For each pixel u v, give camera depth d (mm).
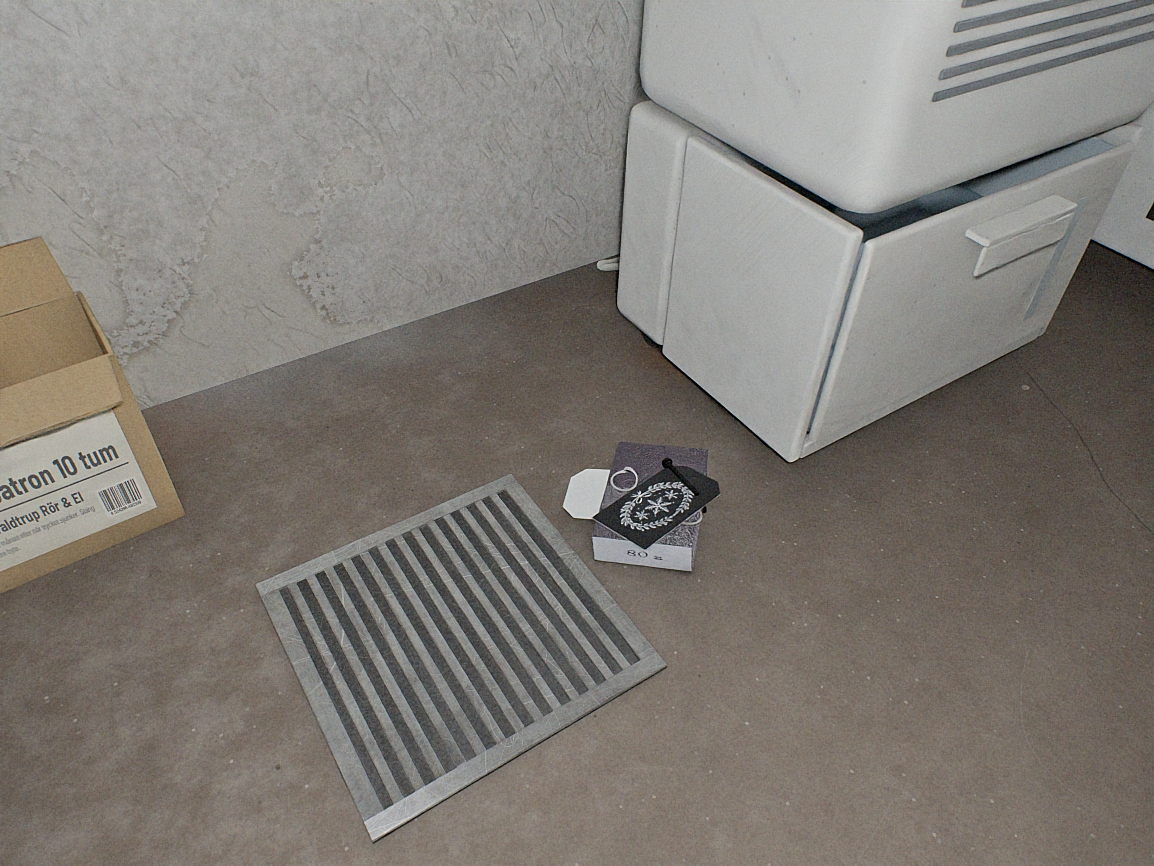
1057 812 475
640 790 477
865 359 588
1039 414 730
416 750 488
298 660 527
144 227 616
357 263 733
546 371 754
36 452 519
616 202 861
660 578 588
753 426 652
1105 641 560
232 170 627
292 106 624
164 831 453
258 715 504
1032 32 470
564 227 841
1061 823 470
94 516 570
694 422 709
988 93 484
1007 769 493
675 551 571
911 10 422
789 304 567
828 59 469
